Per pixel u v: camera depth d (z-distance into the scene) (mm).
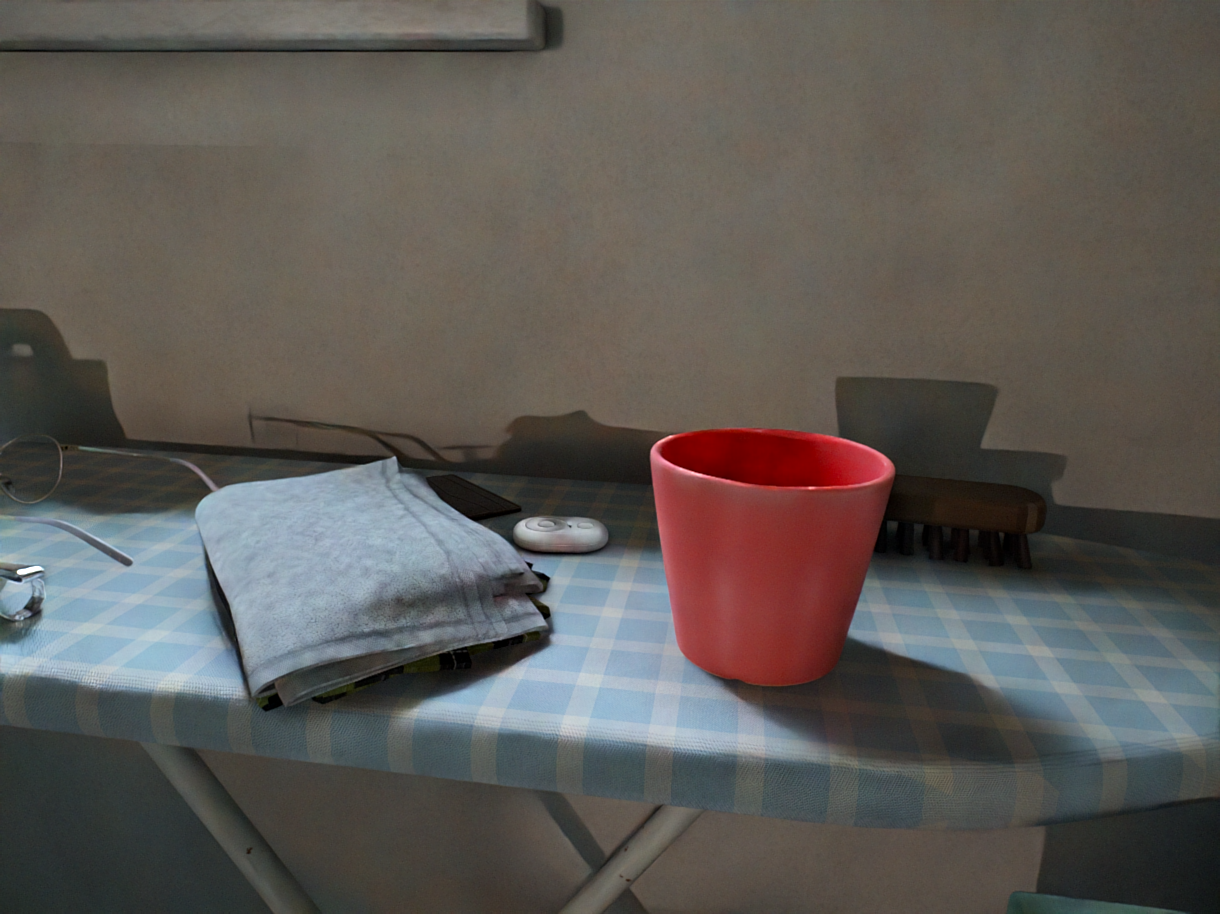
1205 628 443
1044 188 606
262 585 375
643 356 678
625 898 807
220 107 680
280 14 616
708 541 353
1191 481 640
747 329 661
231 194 696
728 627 364
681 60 621
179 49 670
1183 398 627
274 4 615
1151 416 633
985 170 609
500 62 640
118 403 758
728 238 647
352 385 721
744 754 327
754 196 637
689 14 613
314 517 434
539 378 695
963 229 621
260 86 671
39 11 642
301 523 425
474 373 703
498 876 822
